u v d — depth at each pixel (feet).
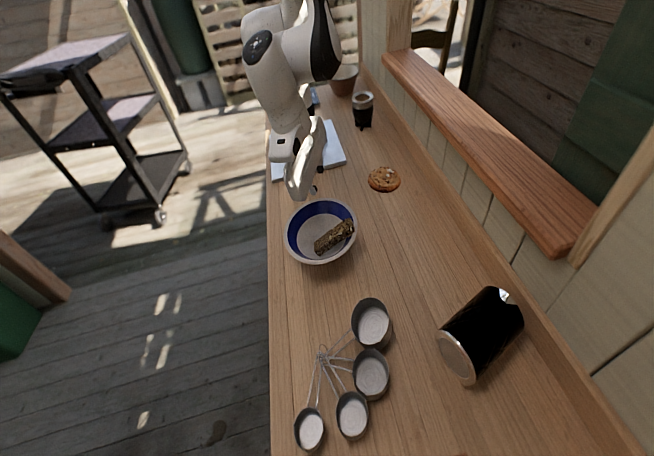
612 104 1.347
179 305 5.764
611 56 1.349
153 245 6.995
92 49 5.956
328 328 1.925
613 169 1.395
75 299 6.174
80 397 4.796
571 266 1.398
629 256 1.125
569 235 1.388
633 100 1.262
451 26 5.088
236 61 12.044
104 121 5.736
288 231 2.246
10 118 10.285
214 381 4.714
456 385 1.616
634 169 1.043
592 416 1.378
